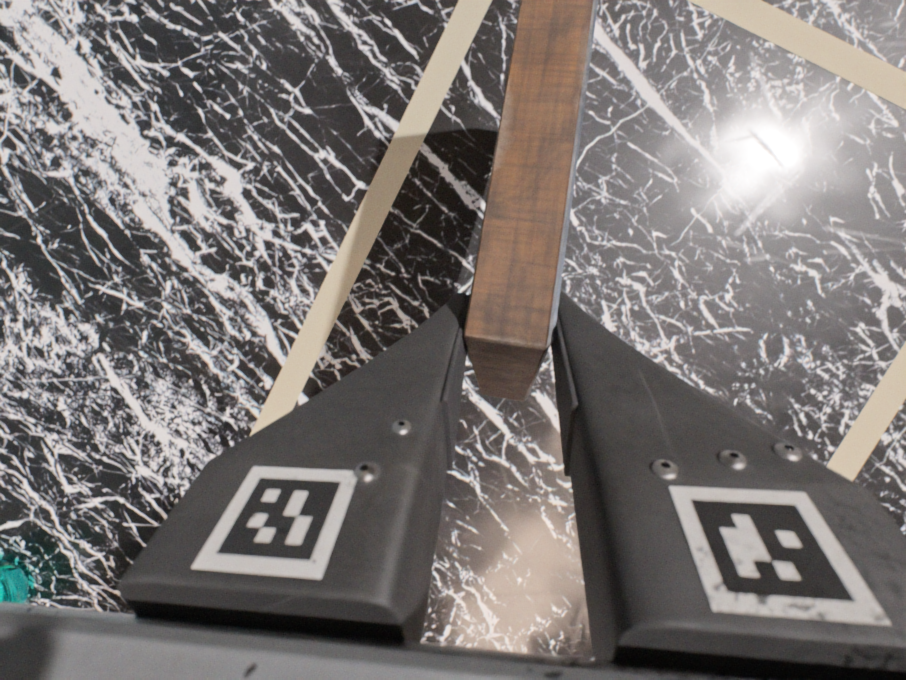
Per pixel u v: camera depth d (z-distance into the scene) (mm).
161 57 345
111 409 365
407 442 80
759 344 330
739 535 60
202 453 362
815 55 316
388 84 336
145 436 364
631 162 328
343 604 58
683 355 334
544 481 346
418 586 70
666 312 333
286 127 342
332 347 350
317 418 88
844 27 314
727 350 332
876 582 54
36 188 358
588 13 137
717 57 320
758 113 321
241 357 355
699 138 324
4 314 366
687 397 88
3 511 376
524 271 122
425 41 332
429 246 341
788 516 62
